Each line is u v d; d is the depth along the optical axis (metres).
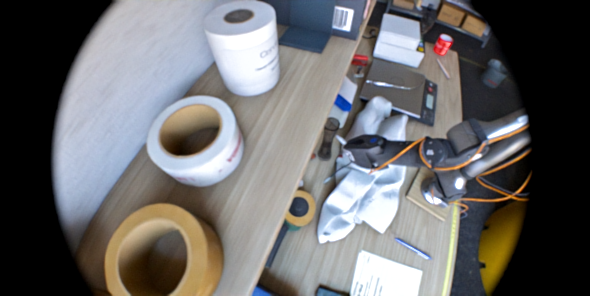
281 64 0.371
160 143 0.238
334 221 0.702
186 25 0.297
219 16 0.269
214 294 0.209
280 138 0.297
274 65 0.316
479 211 1.574
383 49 1.047
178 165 0.225
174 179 0.271
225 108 0.261
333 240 0.674
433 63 1.088
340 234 0.676
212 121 0.292
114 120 0.246
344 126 0.892
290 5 0.382
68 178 0.205
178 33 0.290
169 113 0.260
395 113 0.921
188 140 0.299
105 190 0.263
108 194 0.262
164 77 0.298
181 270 0.220
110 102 0.233
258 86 0.323
